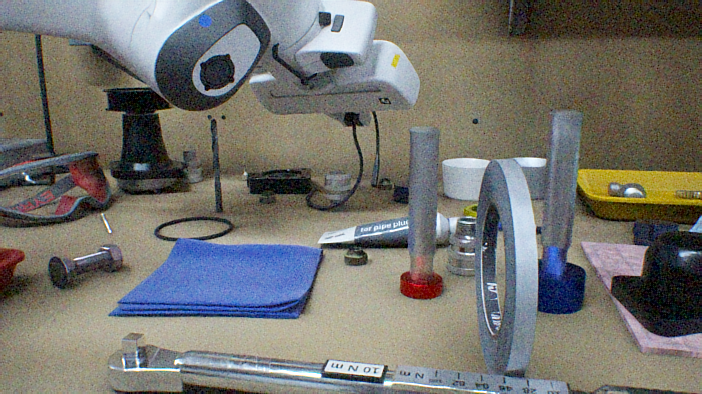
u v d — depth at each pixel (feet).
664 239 1.308
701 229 1.881
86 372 1.132
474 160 2.568
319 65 1.860
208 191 2.641
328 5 1.861
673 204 2.034
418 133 1.372
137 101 2.463
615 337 1.253
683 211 2.040
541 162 2.556
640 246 1.799
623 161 2.633
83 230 2.062
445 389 0.931
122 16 1.675
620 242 1.881
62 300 1.469
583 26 2.531
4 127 3.294
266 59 1.851
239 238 1.956
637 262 1.662
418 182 1.401
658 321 1.222
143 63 1.603
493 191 1.083
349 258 1.689
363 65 1.959
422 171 1.392
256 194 2.576
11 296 1.496
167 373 1.035
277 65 1.865
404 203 2.398
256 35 1.635
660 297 1.287
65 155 2.197
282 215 2.234
